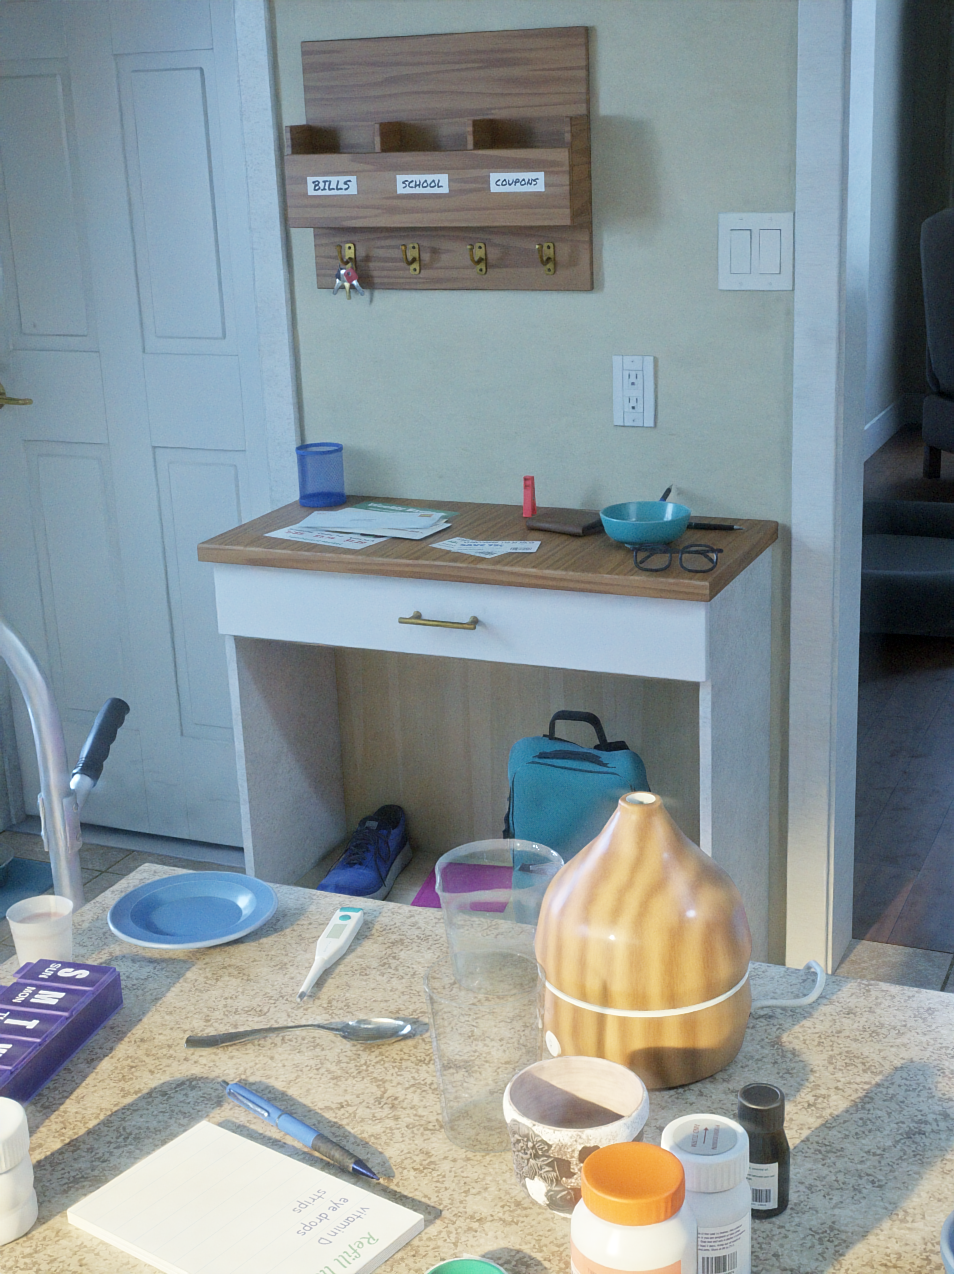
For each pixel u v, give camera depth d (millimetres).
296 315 3049
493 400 2944
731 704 2677
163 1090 1045
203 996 1153
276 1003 1140
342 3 2848
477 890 3081
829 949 2988
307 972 1179
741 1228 838
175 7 3107
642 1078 1016
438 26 2794
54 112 3273
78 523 3530
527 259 2831
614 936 997
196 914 1254
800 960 2999
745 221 2682
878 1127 979
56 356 3429
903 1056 1048
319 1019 1118
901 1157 951
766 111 2626
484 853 3204
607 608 2574
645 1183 763
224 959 1201
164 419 3370
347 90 2872
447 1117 1006
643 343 2809
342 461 3096
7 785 3761
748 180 2666
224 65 3101
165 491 3429
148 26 3139
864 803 3720
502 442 2960
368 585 2728
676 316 2774
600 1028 1011
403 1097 1027
